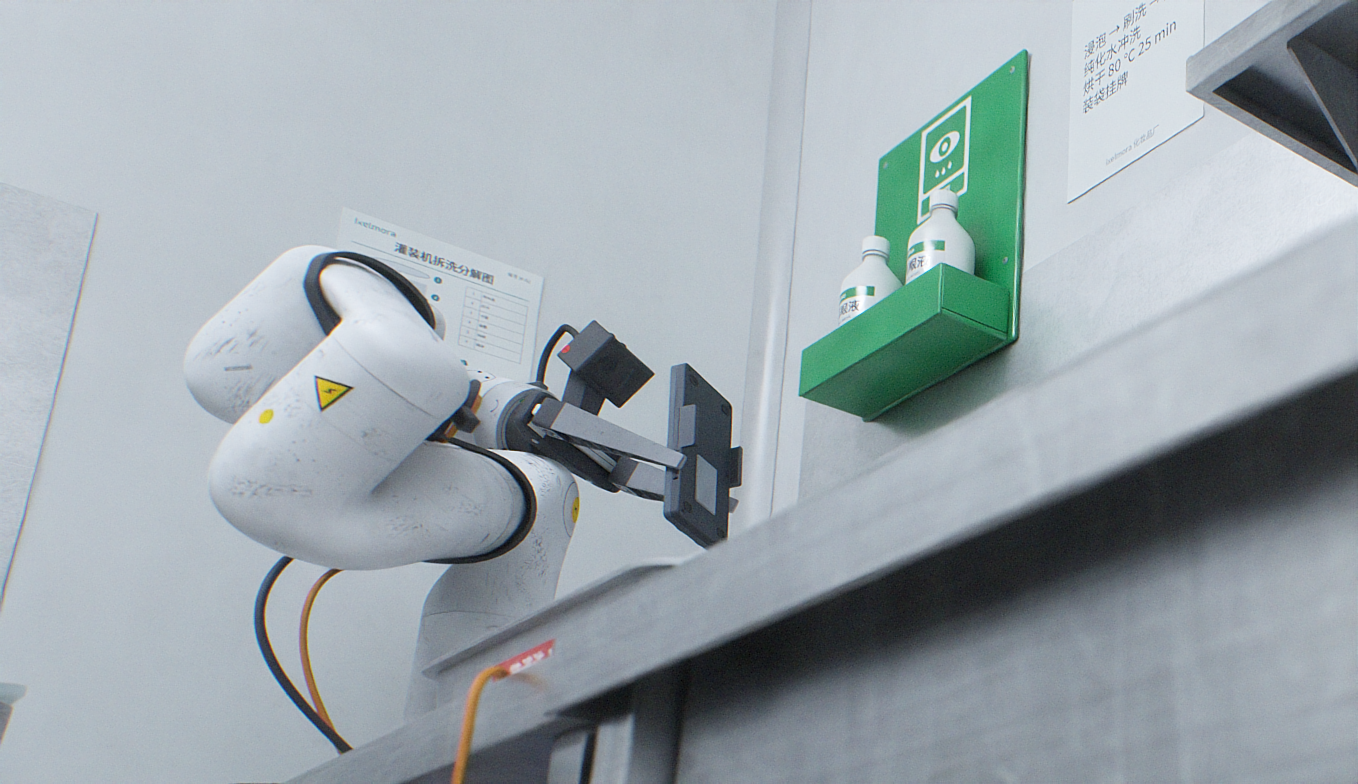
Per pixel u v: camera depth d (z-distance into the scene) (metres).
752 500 2.138
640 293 2.115
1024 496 0.563
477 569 1.402
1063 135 1.805
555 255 2.052
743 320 2.205
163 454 1.725
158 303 1.758
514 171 2.046
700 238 2.193
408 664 1.823
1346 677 0.488
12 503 1.635
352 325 1.145
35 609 1.628
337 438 1.139
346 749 1.284
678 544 2.063
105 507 1.683
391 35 1.990
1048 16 1.883
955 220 1.840
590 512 1.999
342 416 1.137
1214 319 0.508
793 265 2.237
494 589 1.400
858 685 0.697
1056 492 0.550
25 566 1.631
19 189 1.706
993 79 1.924
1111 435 0.534
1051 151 1.816
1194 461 0.565
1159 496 0.575
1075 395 0.554
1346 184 1.439
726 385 2.164
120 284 1.741
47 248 1.707
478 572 1.401
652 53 2.217
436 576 1.865
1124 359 0.538
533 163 2.065
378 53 1.974
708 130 2.244
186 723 1.681
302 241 1.864
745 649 0.780
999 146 1.881
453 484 1.241
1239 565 0.535
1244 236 1.528
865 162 2.145
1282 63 1.291
